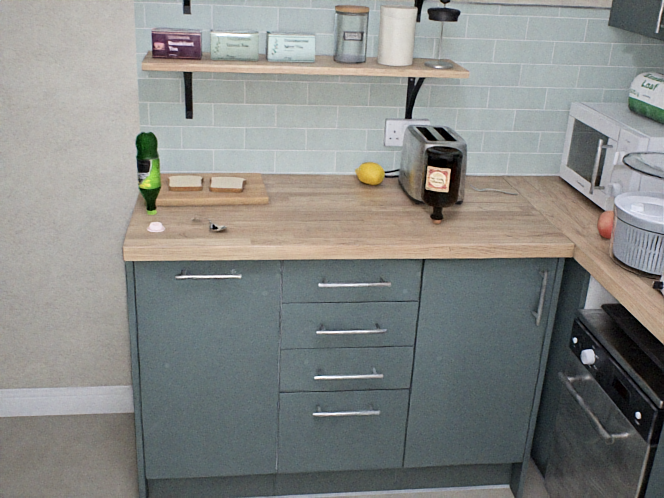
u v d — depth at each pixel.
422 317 2.191
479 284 2.173
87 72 2.377
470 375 2.289
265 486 2.431
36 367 2.743
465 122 2.593
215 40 2.247
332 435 2.309
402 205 2.344
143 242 1.985
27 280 2.613
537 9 2.477
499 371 2.296
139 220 2.126
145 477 2.307
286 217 2.202
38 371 2.750
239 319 2.119
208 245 1.987
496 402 2.339
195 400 2.202
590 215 2.341
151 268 2.029
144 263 2.021
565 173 2.610
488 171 2.672
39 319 2.673
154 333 2.103
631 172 2.190
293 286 2.102
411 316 2.185
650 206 1.996
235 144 2.522
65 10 2.300
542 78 2.568
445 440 2.370
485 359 2.273
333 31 2.422
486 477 2.532
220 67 2.204
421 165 2.307
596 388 2.065
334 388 2.246
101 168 2.497
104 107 2.424
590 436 2.100
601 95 2.617
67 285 2.638
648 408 1.805
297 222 2.170
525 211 2.347
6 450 2.612
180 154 2.512
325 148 2.566
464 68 2.340
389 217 2.242
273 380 2.209
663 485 1.770
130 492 2.452
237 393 2.210
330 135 2.551
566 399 2.245
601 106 2.512
